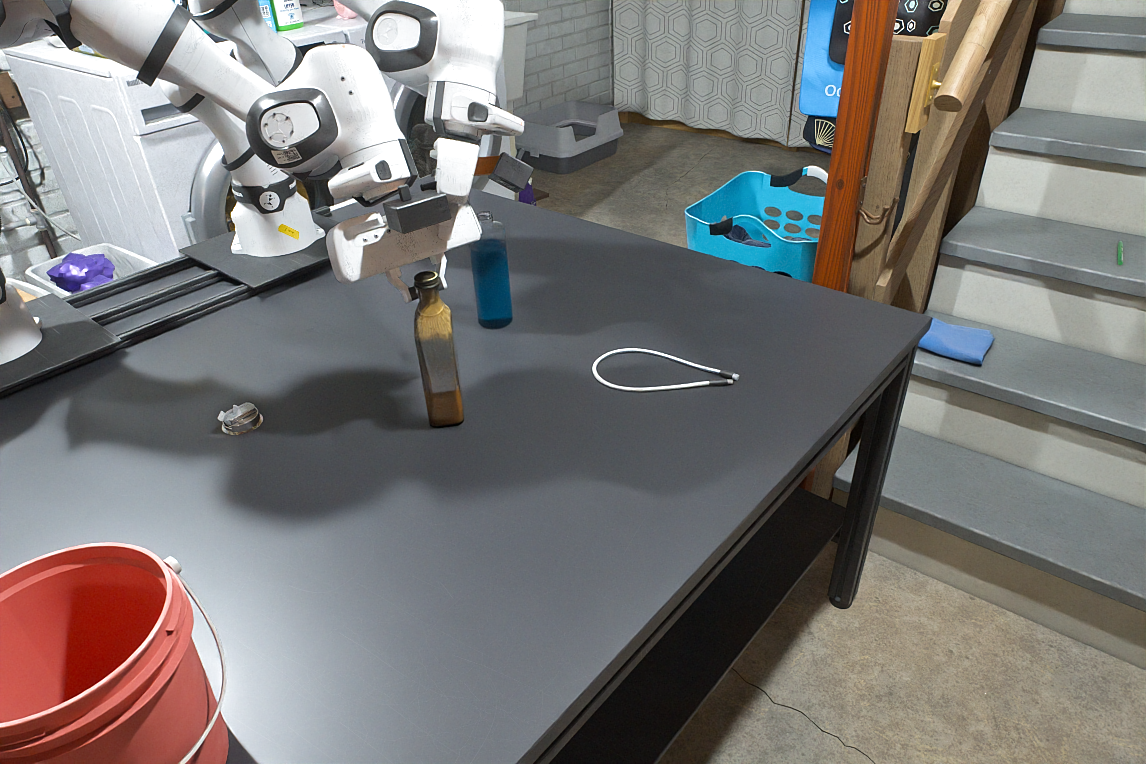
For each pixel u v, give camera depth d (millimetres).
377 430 1101
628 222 3575
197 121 2090
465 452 1052
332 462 1044
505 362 1243
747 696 1518
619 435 1072
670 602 832
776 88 4220
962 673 1544
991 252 1804
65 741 533
